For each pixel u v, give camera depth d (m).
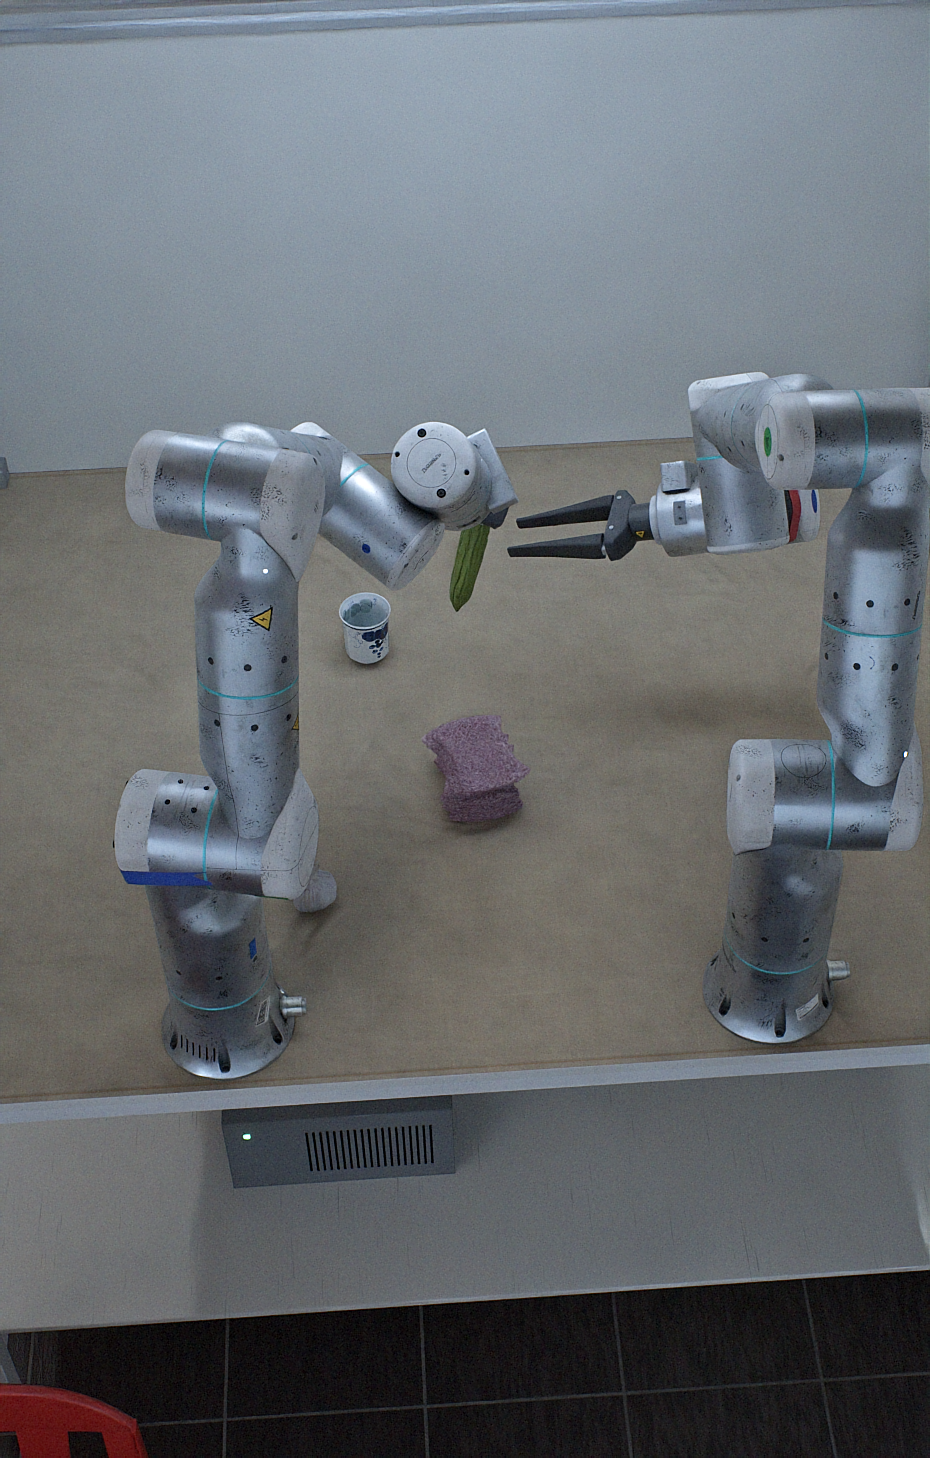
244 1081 2.400
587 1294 3.166
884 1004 2.465
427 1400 3.051
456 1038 2.438
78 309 2.957
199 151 2.784
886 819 2.158
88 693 2.840
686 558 3.017
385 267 2.941
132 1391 3.066
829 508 3.090
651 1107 3.128
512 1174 3.050
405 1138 2.970
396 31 2.676
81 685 2.851
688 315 3.039
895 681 2.111
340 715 2.805
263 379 3.071
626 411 3.163
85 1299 2.919
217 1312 2.903
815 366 3.124
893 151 2.858
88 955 2.529
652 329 3.053
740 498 2.413
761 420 2.087
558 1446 3.000
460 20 2.627
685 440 3.205
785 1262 2.946
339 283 2.955
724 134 2.820
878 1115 3.113
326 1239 2.980
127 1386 3.072
